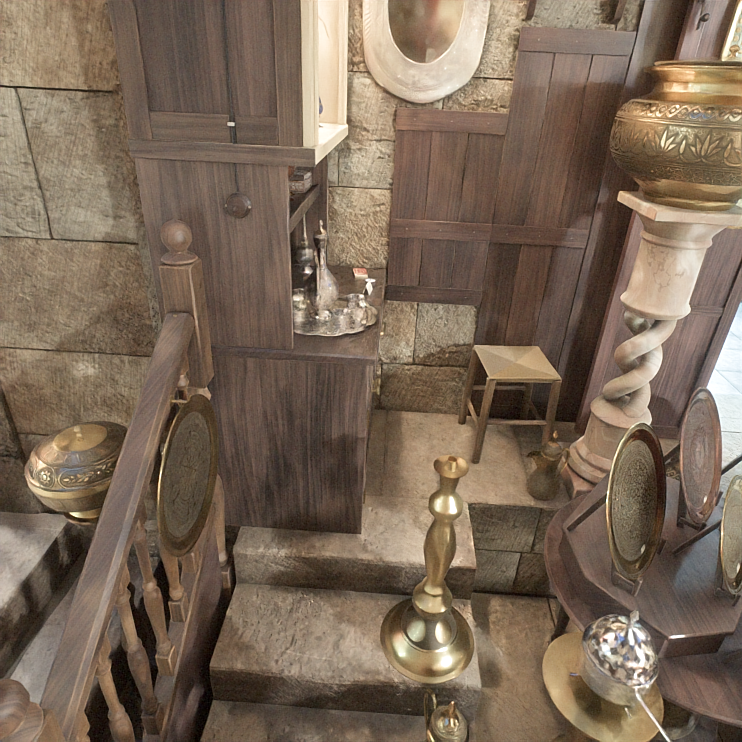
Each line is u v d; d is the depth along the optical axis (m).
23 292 1.567
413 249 2.141
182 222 1.276
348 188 2.059
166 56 1.168
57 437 1.234
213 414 1.473
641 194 1.704
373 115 1.930
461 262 2.157
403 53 1.820
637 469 1.387
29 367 1.690
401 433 2.355
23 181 1.413
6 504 1.959
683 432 1.442
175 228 1.256
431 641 1.572
